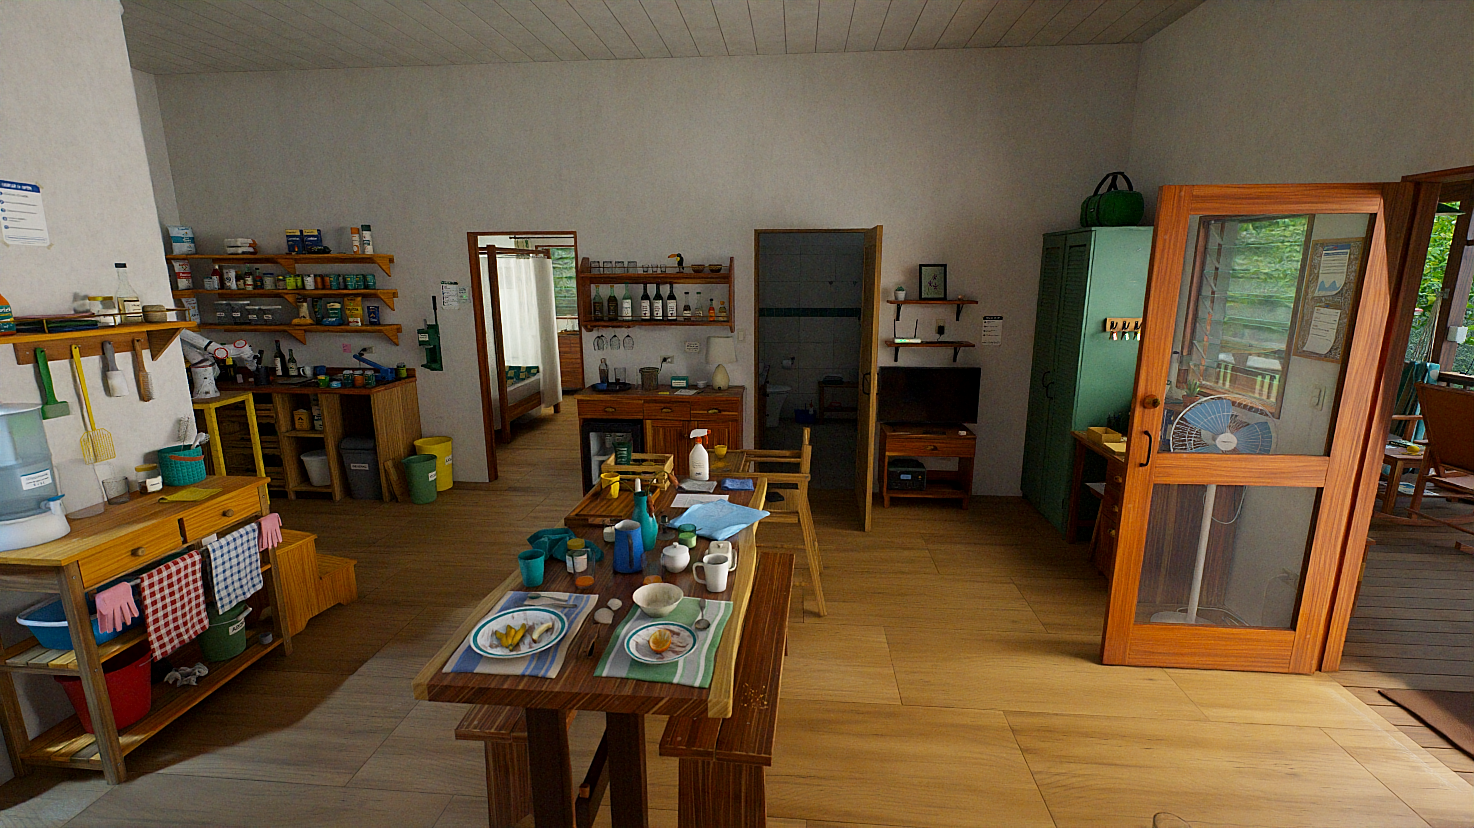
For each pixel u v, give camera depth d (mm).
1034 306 4781
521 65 4743
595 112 4767
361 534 4389
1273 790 2215
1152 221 4202
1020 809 2142
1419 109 2397
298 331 5237
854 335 7508
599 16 3884
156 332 2730
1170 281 2550
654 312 4908
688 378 5125
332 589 3370
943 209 4695
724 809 1953
